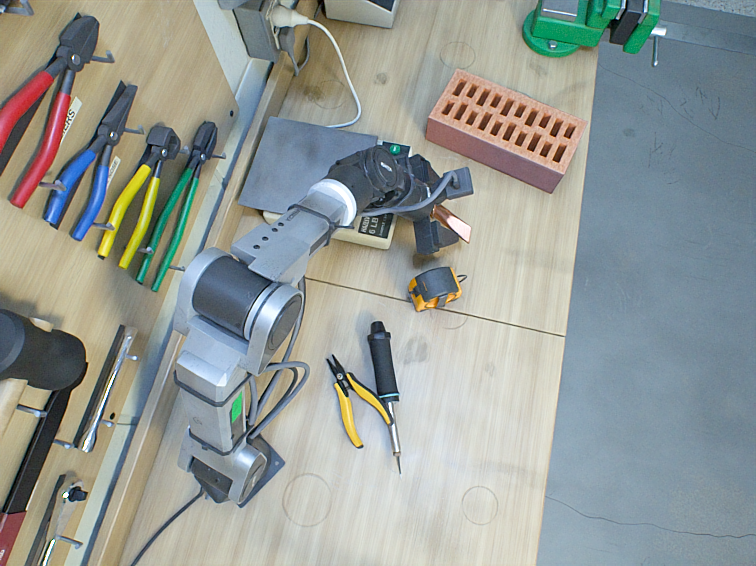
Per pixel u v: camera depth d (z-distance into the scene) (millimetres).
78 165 442
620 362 1645
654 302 1709
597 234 1796
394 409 741
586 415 1593
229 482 571
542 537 1481
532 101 834
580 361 1649
